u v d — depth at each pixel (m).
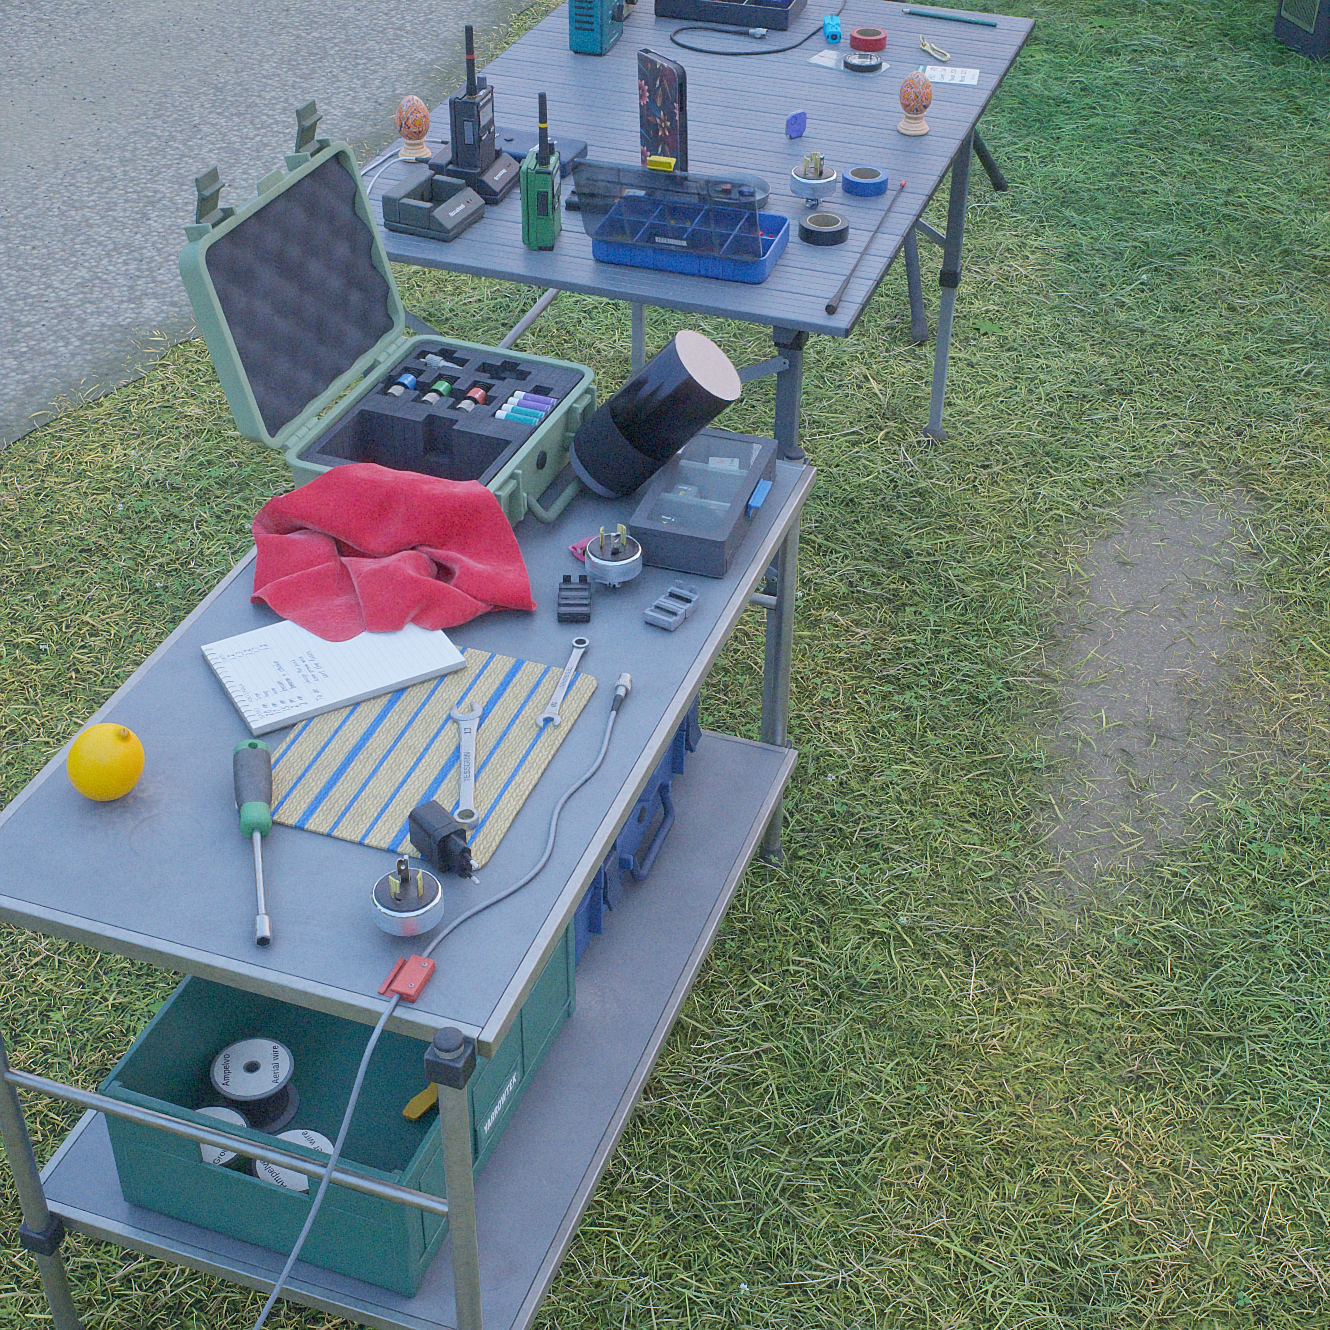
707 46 2.922
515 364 2.203
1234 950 2.443
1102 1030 2.334
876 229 2.396
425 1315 1.776
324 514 1.984
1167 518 3.240
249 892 1.634
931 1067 2.251
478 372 2.181
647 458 2.067
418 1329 1.765
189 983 1.884
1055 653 2.936
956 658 2.925
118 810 1.715
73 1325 1.941
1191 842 2.601
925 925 2.469
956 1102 2.243
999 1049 2.304
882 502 3.255
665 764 2.304
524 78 2.809
